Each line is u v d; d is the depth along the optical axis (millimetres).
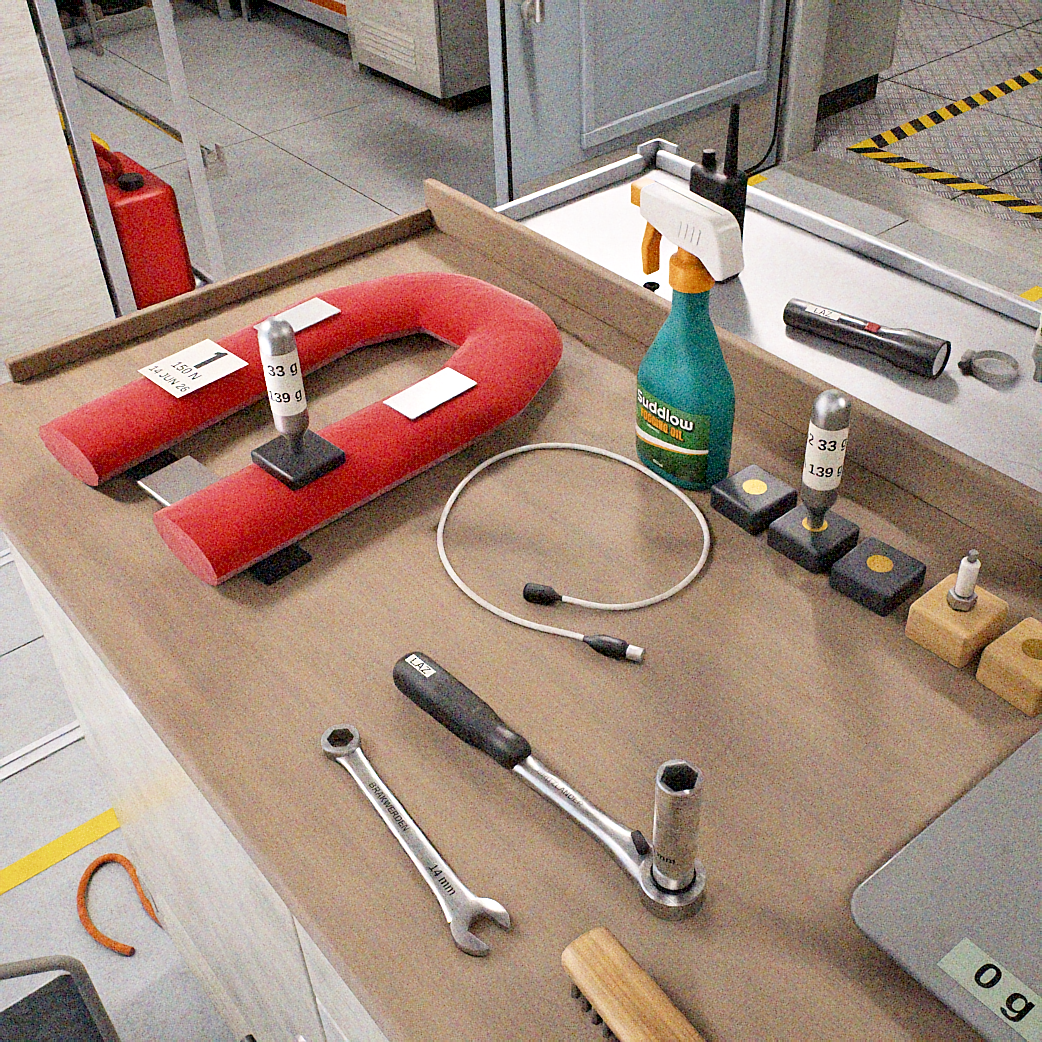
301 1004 965
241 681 808
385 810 715
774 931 651
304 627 846
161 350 1144
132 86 4266
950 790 718
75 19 4696
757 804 716
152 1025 1558
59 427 971
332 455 907
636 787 728
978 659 799
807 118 3515
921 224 3221
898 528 905
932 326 1184
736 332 1189
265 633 843
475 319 1087
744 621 835
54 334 2627
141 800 1206
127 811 1338
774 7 3217
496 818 715
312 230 3327
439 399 980
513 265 1231
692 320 876
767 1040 605
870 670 795
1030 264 3027
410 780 739
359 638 835
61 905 1701
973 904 639
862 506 926
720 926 655
